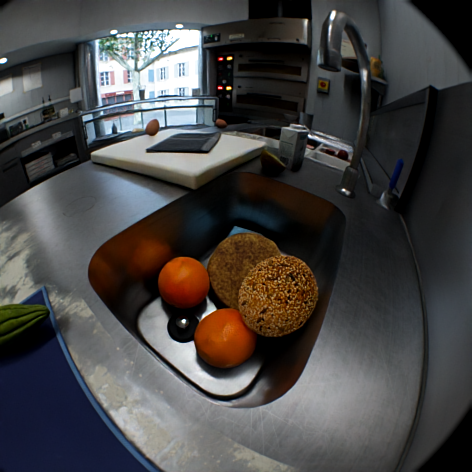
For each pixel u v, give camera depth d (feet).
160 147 1.211
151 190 0.951
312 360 0.346
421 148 0.583
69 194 0.970
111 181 1.070
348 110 3.372
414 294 0.431
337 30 0.195
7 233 0.682
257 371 0.725
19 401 0.178
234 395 0.640
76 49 2.947
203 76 5.343
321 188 1.050
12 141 2.653
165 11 2.691
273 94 4.537
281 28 2.578
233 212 1.345
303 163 1.427
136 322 0.895
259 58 4.071
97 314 0.430
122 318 0.731
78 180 1.136
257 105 5.080
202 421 0.259
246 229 1.321
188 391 0.309
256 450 0.202
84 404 0.240
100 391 0.281
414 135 0.694
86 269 0.544
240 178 1.197
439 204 0.421
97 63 3.953
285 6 2.783
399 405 0.177
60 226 0.721
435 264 0.388
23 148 3.061
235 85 5.146
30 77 2.705
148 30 3.398
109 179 1.097
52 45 2.164
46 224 0.736
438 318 0.268
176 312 0.967
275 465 0.167
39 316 0.309
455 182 0.288
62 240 0.648
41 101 3.604
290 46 3.120
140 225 0.766
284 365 0.494
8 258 0.544
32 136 3.128
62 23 1.665
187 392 0.307
